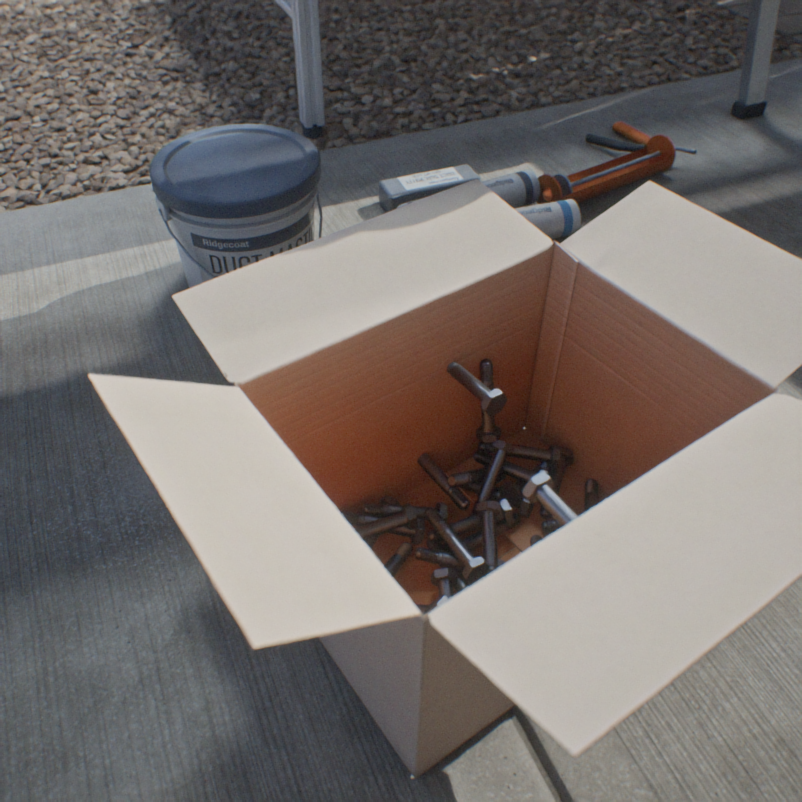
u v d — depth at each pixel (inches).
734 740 23.14
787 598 26.61
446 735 21.75
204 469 17.36
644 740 23.15
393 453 27.95
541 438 31.63
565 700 14.01
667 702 23.99
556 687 14.29
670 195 26.87
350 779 22.39
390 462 28.15
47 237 43.46
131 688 24.40
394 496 29.55
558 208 41.81
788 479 18.19
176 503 15.83
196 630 25.84
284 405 23.29
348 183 47.75
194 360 35.78
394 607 16.24
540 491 21.23
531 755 23.09
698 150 50.70
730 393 22.83
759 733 23.28
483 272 25.54
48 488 30.30
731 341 22.74
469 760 22.76
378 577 16.91
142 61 61.97
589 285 26.04
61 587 27.07
